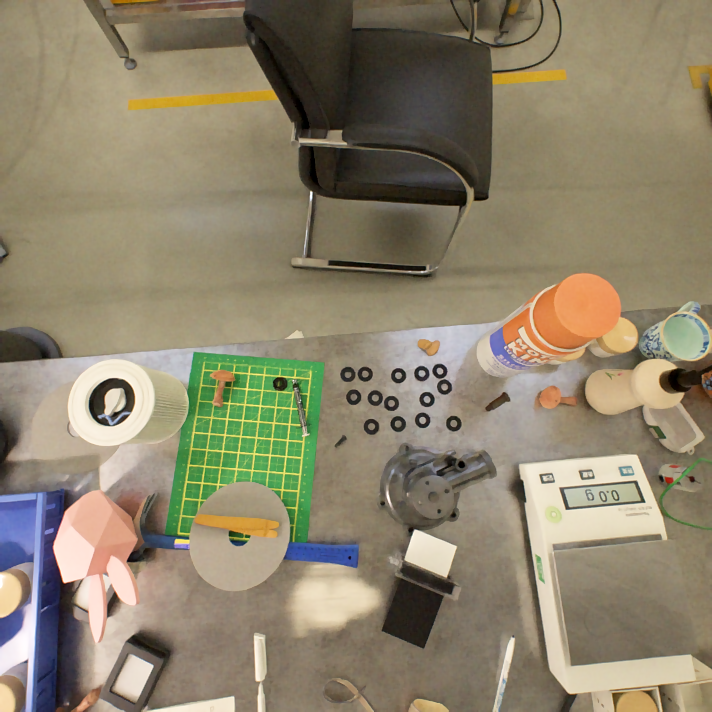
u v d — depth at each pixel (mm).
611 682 502
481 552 587
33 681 511
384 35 1074
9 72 1594
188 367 632
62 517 586
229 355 633
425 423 617
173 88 1587
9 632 557
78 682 553
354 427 617
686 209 1510
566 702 549
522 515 596
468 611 572
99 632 496
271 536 567
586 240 1485
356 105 1035
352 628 567
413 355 638
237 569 552
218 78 1596
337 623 568
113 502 569
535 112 1580
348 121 1030
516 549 588
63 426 613
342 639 565
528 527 577
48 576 555
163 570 579
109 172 1519
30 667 513
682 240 1487
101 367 522
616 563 512
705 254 1478
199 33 1633
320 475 604
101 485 599
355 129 799
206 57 1613
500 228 1490
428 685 555
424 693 554
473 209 1503
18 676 524
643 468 610
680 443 609
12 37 1623
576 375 634
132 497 596
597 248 1479
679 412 617
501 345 530
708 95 1599
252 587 544
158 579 577
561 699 554
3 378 626
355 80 1050
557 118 1576
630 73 1615
